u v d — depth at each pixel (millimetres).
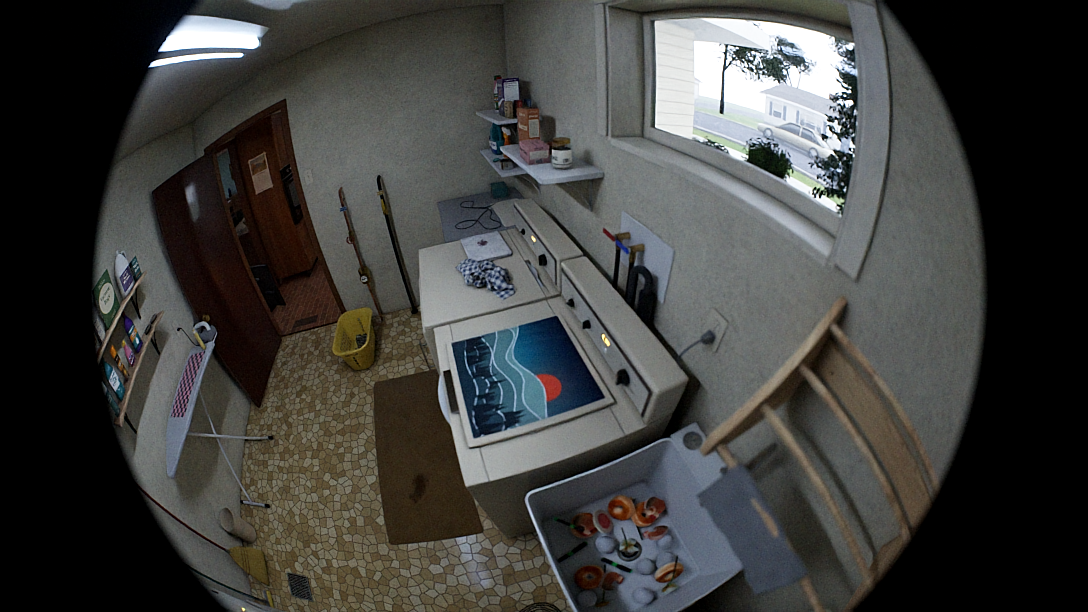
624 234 1119
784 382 408
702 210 757
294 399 1970
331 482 1477
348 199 2142
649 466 1004
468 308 1383
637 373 880
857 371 358
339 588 870
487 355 1145
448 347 1181
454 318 1335
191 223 1167
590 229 1447
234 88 1138
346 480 1512
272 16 532
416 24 1571
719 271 750
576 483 862
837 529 300
